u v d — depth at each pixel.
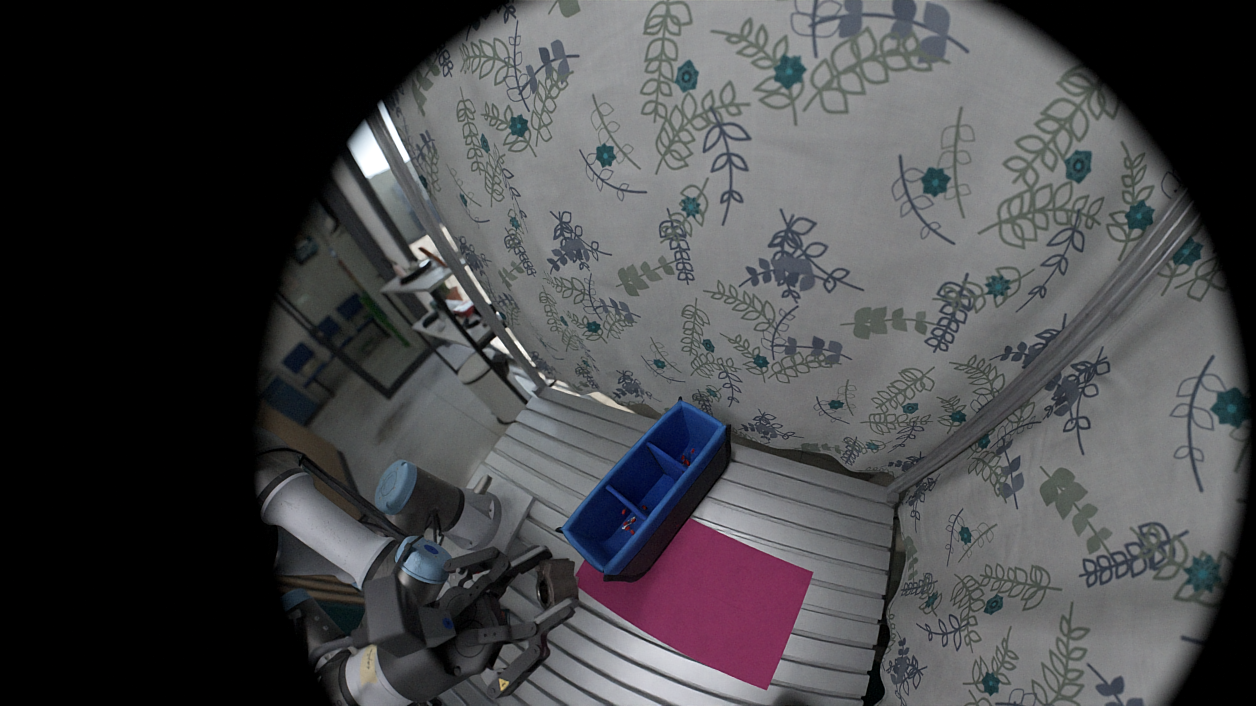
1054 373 0.170
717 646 0.334
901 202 0.151
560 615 0.168
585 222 0.229
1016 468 0.216
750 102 0.116
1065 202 0.087
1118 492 0.105
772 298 0.262
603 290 0.318
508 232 0.249
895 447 0.410
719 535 0.428
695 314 0.322
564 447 0.499
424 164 0.141
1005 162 0.094
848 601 0.376
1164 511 0.067
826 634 0.348
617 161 0.167
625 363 0.461
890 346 0.276
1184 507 0.054
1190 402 0.054
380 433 1.201
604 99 0.117
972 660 0.179
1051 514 0.166
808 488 0.481
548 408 0.551
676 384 0.456
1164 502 0.068
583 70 0.092
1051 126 0.058
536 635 0.149
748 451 0.517
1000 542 0.222
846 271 0.215
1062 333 0.151
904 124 0.103
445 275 0.600
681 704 0.282
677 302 0.313
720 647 0.333
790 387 0.367
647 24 0.069
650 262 0.264
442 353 1.728
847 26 0.059
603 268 0.281
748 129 0.134
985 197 0.121
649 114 0.133
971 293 0.179
